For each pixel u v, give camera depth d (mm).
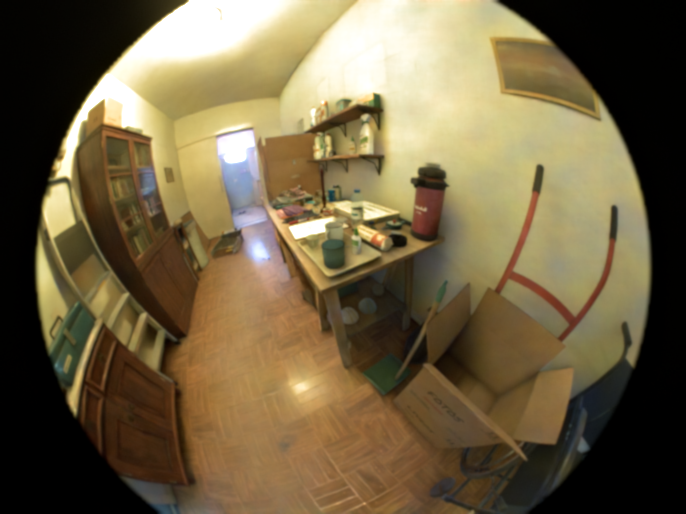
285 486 333
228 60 656
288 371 951
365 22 329
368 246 676
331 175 1654
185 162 1962
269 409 723
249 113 2168
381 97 731
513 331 376
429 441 510
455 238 767
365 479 391
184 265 1468
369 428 645
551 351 229
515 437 135
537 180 248
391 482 357
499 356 431
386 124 825
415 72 459
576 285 232
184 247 1535
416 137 710
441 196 633
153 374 479
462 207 671
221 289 1643
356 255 663
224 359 969
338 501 279
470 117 417
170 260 1165
